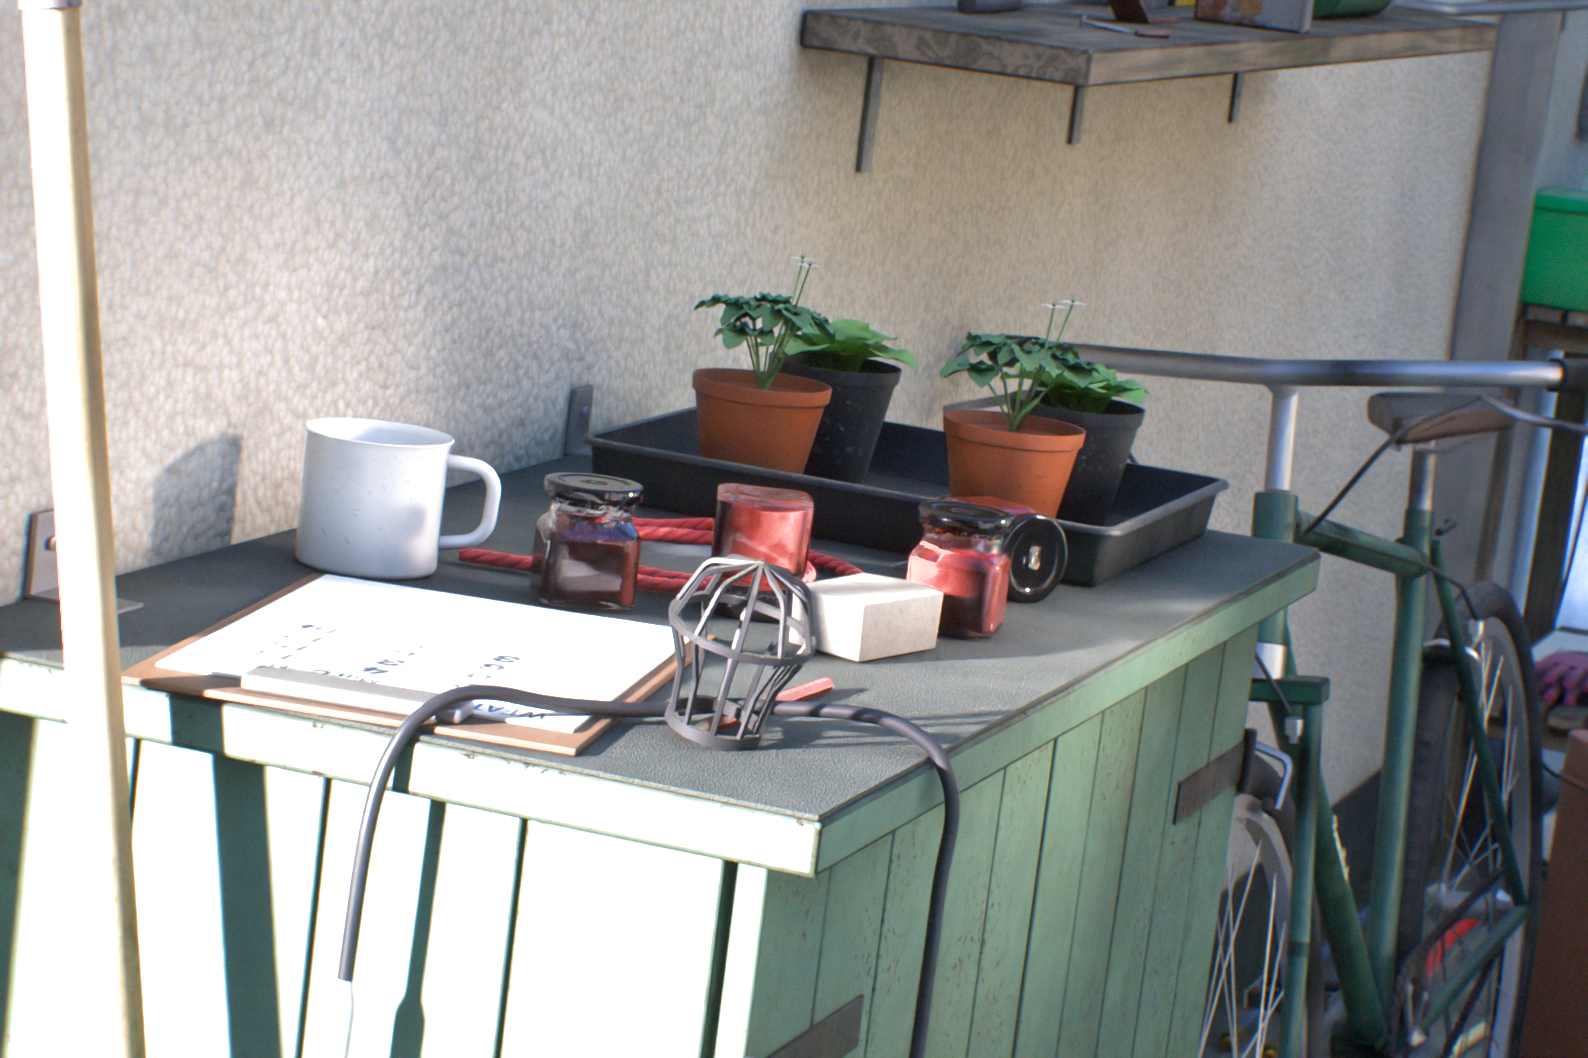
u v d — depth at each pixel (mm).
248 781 2136
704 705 2164
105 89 2276
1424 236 5565
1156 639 2565
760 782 2069
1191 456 4613
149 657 2178
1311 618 5325
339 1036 2090
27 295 2237
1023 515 2605
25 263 2229
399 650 2237
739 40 3136
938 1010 2367
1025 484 2727
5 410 2236
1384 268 5369
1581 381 3542
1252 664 2944
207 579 2389
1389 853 4089
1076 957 2631
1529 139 5777
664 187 3048
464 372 2778
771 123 3229
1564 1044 4281
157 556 2423
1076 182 4020
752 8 3150
